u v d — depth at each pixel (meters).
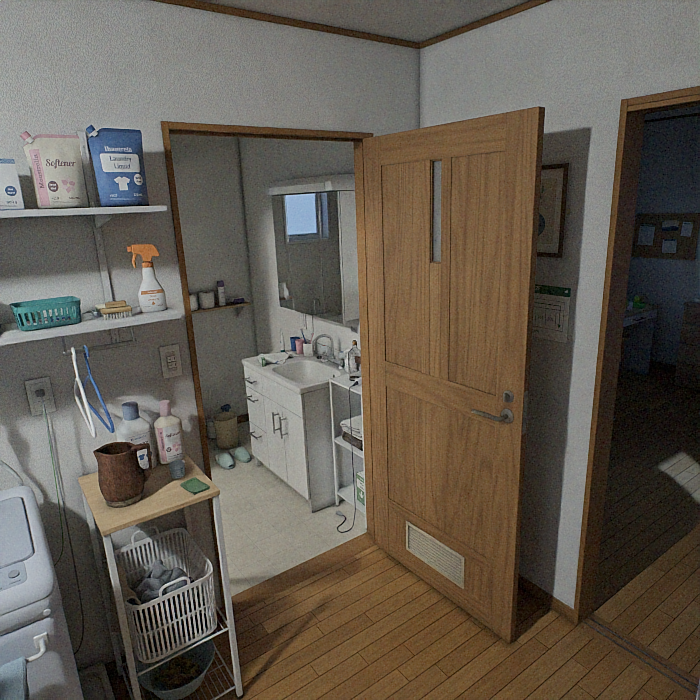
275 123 1.987
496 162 1.726
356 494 3.058
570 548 2.158
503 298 1.804
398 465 2.465
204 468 2.098
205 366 4.112
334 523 2.959
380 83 2.225
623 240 1.798
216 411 4.244
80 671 1.949
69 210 1.436
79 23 1.566
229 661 2.085
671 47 1.531
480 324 1.912
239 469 3.607
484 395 1.957
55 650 1.298
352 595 2.411
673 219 4.983
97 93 1.629
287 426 3.071
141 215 1.774
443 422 2.166
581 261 1.882
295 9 1.847
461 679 1.969
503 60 1.984
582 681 1.943
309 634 2.201
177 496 1.664
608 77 1.689
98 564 1.887
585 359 1.942
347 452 3.135
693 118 4.705
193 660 2.024
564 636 2.145
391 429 2.453
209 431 4.096
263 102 1.944
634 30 1.601
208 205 3.875
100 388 1.807
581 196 1.837
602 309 1.842
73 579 1.882
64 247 1.659
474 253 1.870
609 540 2.727
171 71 1.740
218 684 1.986
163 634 1.763
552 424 2.114
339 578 2.523
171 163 1.788
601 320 1.852
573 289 1.928
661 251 5.123
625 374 5.212
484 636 2.159
